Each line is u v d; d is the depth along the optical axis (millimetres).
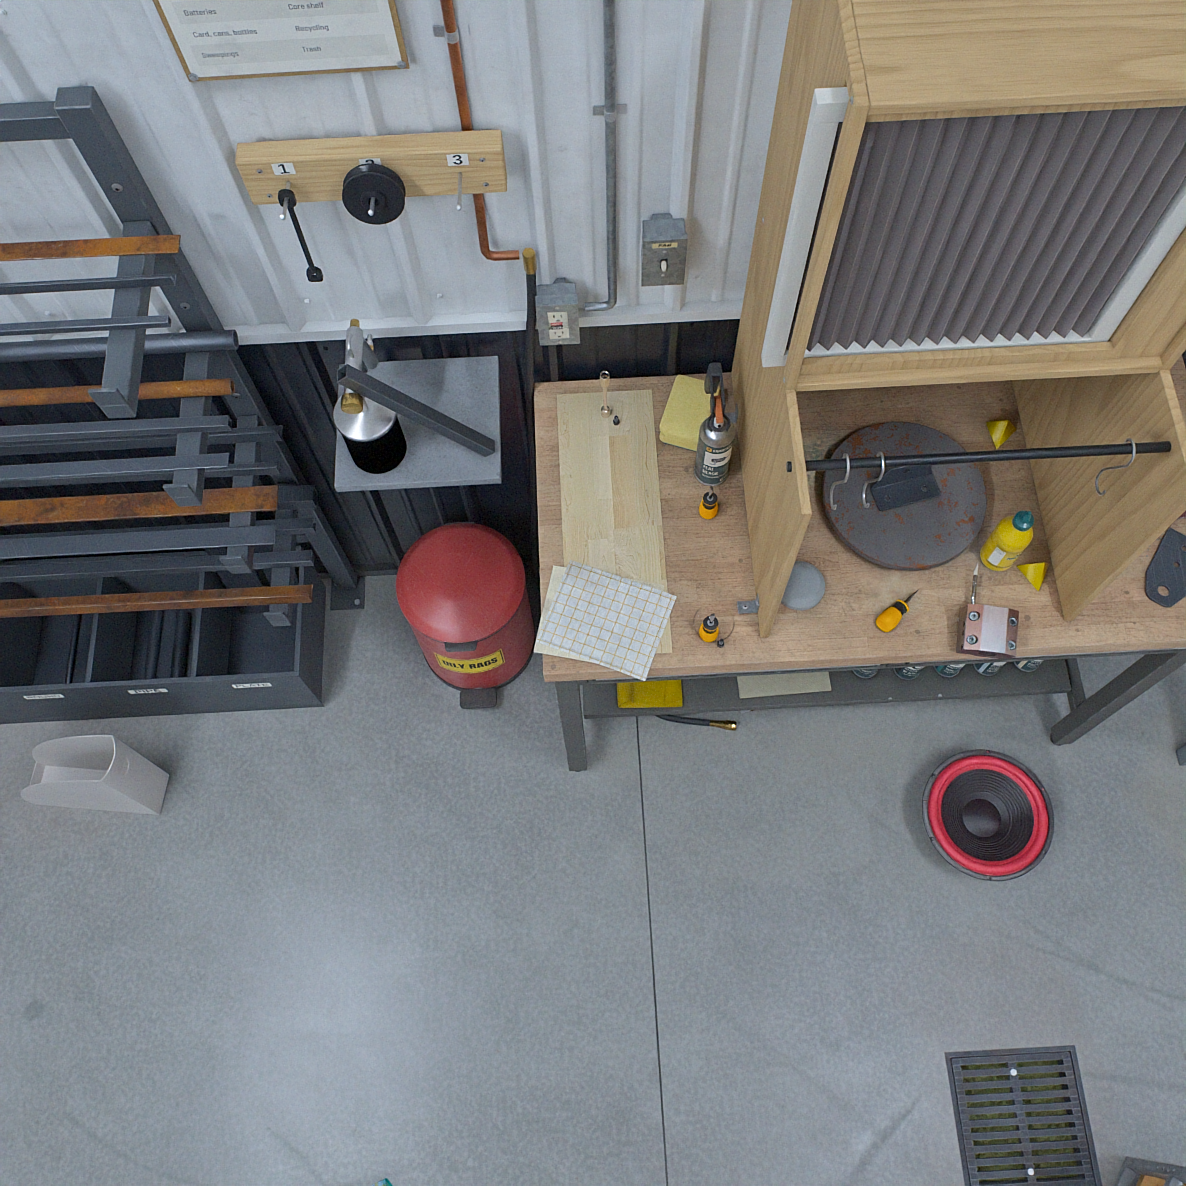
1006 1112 2566
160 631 2979
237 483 2182
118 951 2726
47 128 1556
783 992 2668
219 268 1923
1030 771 2732
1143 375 1713
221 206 1788
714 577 2093
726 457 2077
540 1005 2666
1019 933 2710
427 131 1664
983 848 2697
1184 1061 2598
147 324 1638
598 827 2820
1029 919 2721
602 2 1480
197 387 1909
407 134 1642
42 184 1726
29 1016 2674
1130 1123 2552
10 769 2899
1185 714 2905
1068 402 1983
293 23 1457
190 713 2936
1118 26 1202
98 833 2834
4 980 2705
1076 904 2733
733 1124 2564
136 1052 2641
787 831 2809
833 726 2908
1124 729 2893
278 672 2712
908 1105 2573
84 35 1486
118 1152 2562
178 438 1900
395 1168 2541
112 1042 2650
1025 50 1191
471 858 2796
